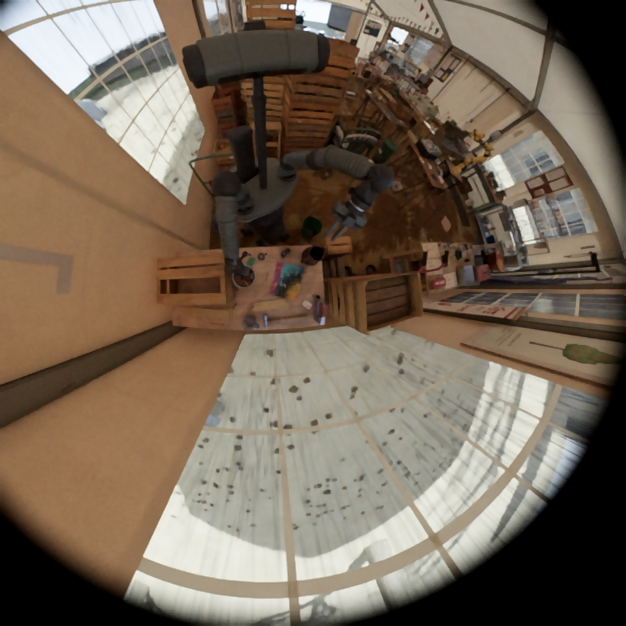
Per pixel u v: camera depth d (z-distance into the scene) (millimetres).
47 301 208
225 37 123
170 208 991
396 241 1849
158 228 859
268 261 922
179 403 317
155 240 833
